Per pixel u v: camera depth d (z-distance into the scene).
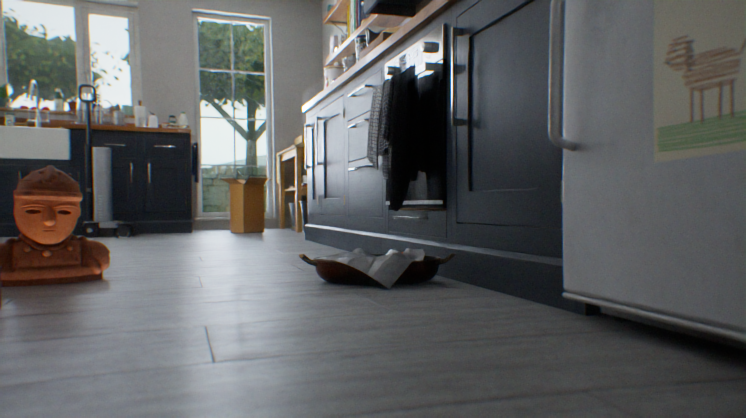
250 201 5.371
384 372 0.888
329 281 1.882
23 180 1.997
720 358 0.993
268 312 1.391
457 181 1.967
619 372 0.898
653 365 0.941
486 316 1.322
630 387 0.828
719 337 1.039
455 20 1.977
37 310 1.495
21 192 1.968
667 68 1.028
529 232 1.571
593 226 1.200
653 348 1.048
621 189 1.127
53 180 1.988
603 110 1.172
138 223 5.399
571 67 1.264
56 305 1.561
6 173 5.138
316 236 3.900
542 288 1.484
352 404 0.751
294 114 6.420
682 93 1.000
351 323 1.251
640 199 1.083
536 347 1.042
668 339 1.118
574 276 1.258
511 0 1.653
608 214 1.160
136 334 1.186
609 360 0.964
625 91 1.118
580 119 1.236
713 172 0.946
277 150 6.368
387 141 2.337
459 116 1.950
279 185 6.378
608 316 1.331
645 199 1.072
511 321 1.267
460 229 1.950
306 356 0.986
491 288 1.721
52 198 1.967
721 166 0.934
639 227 1.086
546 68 1.498
